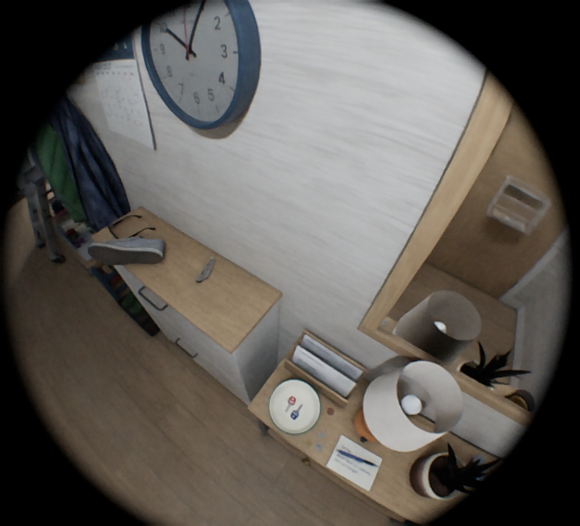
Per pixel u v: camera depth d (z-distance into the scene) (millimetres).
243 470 1304
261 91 426
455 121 292
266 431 1255
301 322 912
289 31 330
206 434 1411
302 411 808
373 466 707
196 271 888
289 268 734
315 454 734
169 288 837
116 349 1700
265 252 755
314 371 842
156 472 1257
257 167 553
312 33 316
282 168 515
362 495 1101
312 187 502
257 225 692
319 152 442
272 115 447
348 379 777
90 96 775
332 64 333
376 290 581
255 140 507
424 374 595
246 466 1318
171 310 914
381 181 410
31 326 1742
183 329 1032
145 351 1708
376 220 464
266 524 1137
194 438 1392
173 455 1324
